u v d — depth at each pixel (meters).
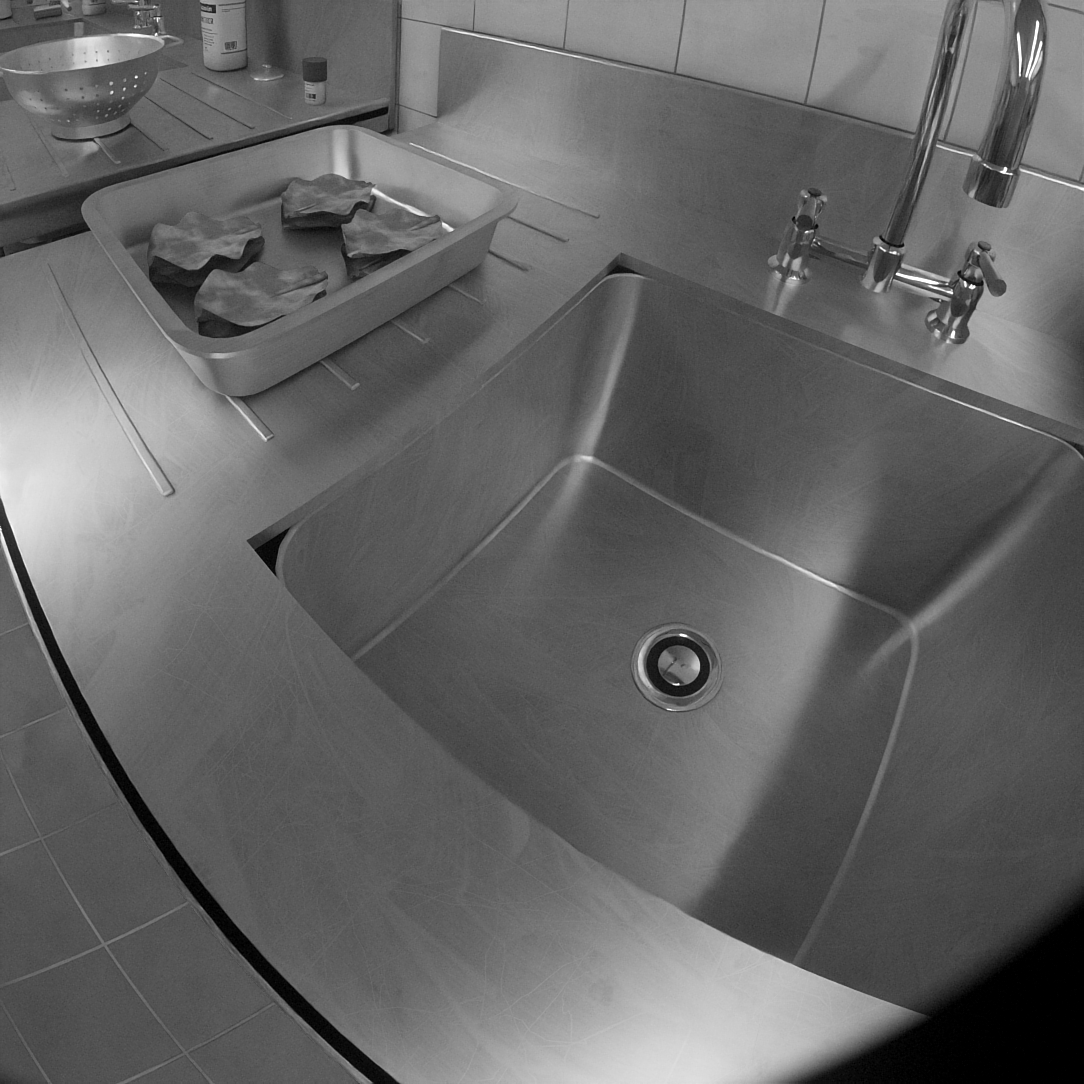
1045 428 0.220
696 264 0.486
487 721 0.293
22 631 0.678
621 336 0.517
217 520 0.249
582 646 0.351
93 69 0.681
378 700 0.162
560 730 0.278
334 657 0.182
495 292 0.457
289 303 0.401
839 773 0.172
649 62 0.615
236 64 1.150
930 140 0.343
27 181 0.621
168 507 0.252
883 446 0.328
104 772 0.115
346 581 0.314
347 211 0.528
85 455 0.277
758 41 0.516
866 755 0.176
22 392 0.315
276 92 1.005
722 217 0.563
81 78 0.678
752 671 0.290
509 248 0.524
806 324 0.386
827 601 0.332
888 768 0.153
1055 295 0.294
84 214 0.427
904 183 0.366
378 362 0.377
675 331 0.477
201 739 0.138
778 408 0.403
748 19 0.520
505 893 0.079
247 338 0.303
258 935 0.062
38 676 0.603
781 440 0.400
